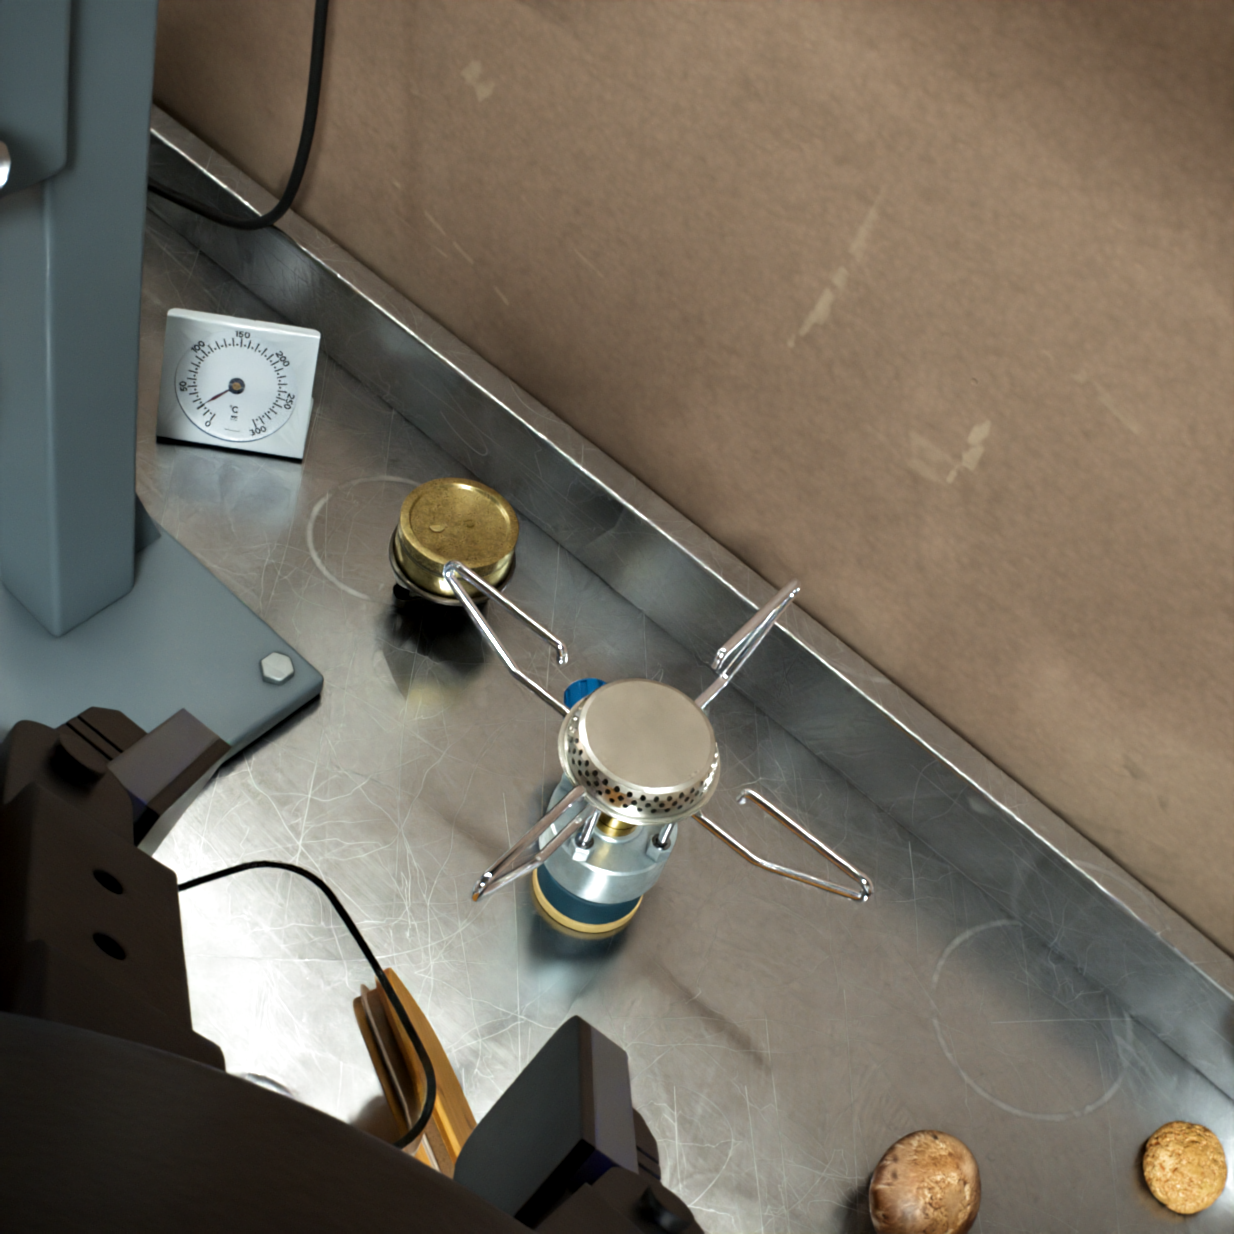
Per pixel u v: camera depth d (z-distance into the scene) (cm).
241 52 83.7
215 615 72.0
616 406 78.9
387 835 68.6
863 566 73.7
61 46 46.8
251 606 74.2
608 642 77.4
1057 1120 66.9
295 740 70.5
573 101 71.0
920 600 72.5
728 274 70.4
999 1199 64.1
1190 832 68.7
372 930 65.8
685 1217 14.3
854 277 66.2
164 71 88.7
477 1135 18.5
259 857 66.6
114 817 13.5
